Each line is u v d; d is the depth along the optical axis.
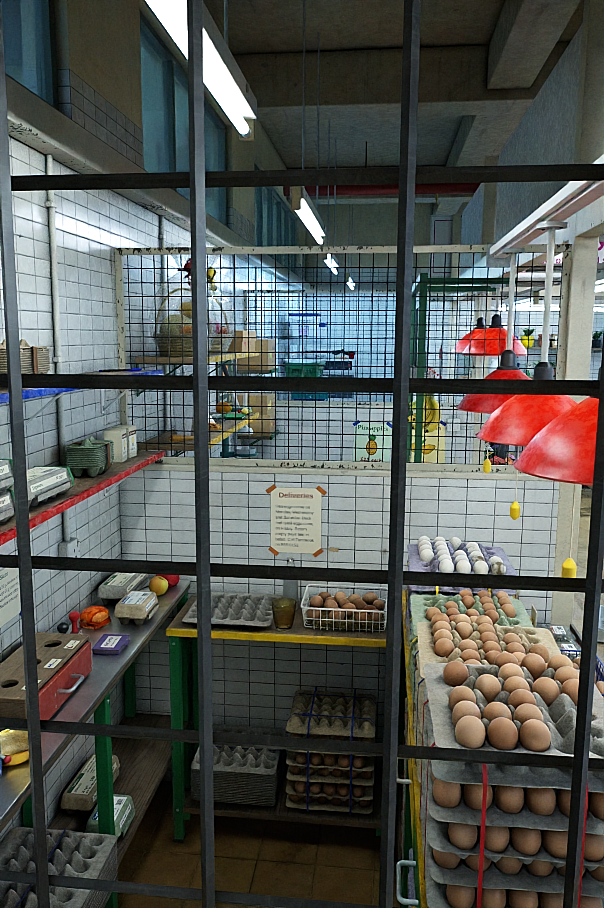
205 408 0.186
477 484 2.628
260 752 2.666
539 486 2.603
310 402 5.205
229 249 2.635
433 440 5.107
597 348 8.575
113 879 1.951
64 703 1.859
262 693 2.854
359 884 2.413
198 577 0.193
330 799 2.542
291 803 2.565
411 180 0.171
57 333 2.196
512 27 3.305
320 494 2.699
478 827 1.178
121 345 2.738
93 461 2.181
